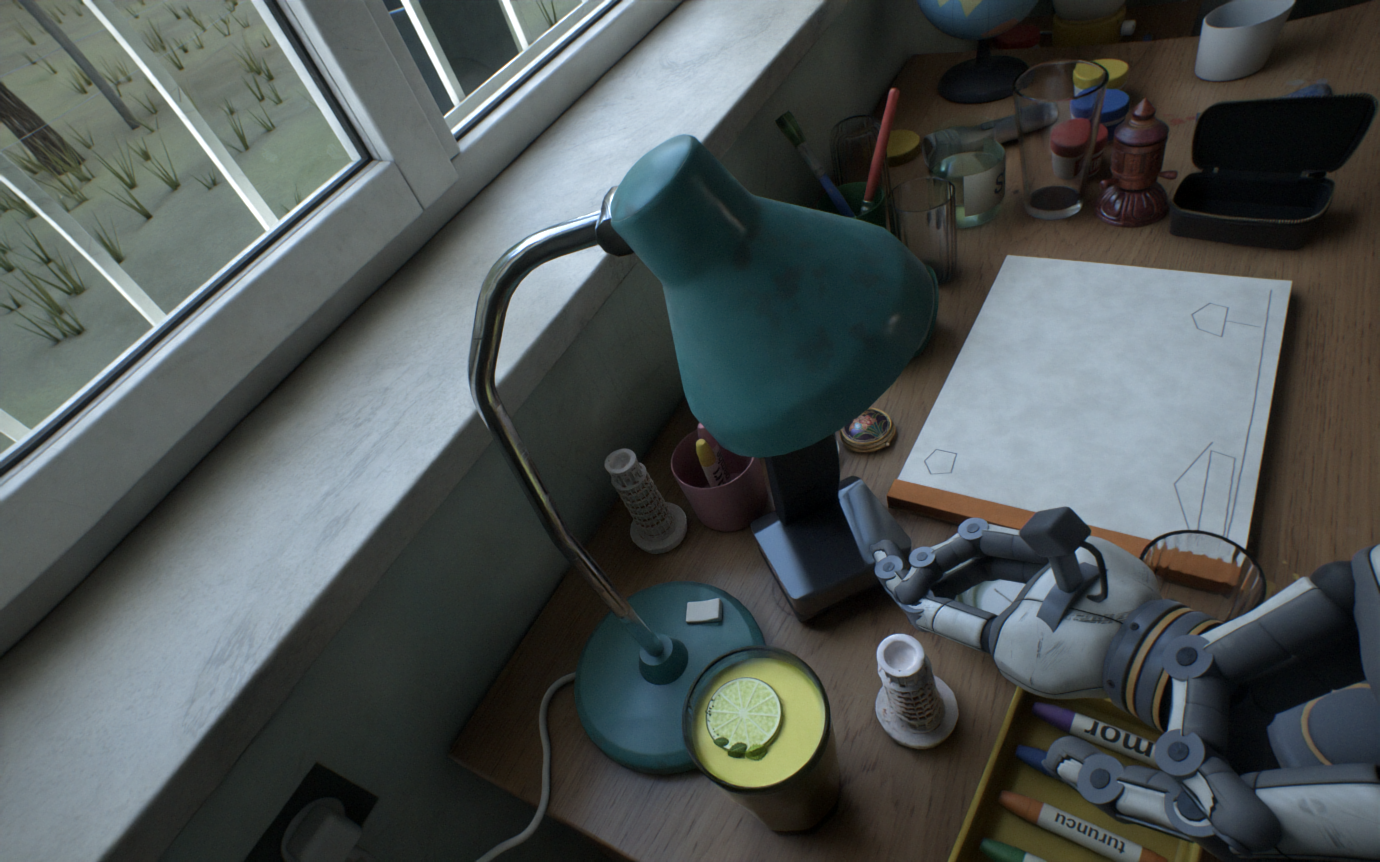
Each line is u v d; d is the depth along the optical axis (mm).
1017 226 845
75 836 396
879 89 1125
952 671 543
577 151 778
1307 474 560
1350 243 693
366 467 531
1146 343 665
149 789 402
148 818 397
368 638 536
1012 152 941
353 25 609
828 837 496
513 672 650
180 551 531
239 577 494
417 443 533
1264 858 231
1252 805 221
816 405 285
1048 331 708
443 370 584
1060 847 450
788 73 822
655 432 795
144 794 400
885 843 484
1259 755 250
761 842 506
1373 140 773
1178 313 677
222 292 587
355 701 537
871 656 568
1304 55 900
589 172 738
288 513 523
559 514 449
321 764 522
